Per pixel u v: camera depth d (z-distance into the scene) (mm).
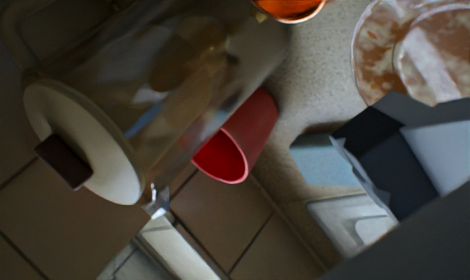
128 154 367
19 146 552
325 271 781
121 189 405
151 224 681
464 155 70
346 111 545
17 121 556
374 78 473
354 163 83
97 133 364
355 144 81
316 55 518
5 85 556
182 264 712
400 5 410
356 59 469
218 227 683
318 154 569
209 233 672
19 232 534
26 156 554
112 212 599
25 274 528
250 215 719
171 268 751
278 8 407
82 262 566
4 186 534
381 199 84
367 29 442
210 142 630
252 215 721
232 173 602
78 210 575
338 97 538
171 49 423
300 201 709
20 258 529
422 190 80
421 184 80
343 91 528
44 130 411
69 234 564
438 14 406
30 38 583
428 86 455
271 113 590
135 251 750
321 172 587
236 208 707
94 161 391
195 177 677
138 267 747
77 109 359
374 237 670
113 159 375
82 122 365
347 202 641
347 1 455
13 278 521
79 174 397
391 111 83
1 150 540
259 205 732
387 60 458
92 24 633
